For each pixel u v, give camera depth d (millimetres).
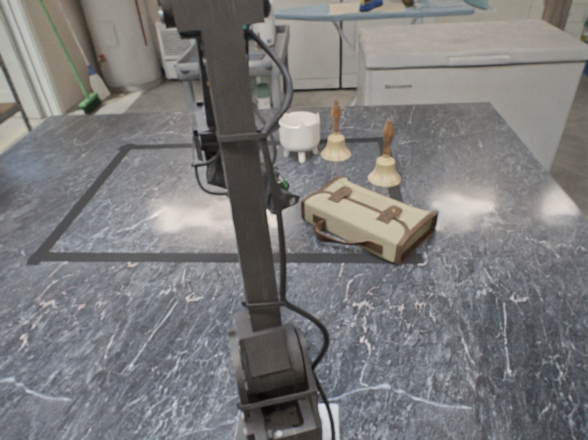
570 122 3162
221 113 367
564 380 646
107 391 672
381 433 597
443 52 1818
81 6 4146
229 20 340
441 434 591
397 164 1191
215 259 910
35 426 632
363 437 594
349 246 921
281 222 405
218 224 1011
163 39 4139
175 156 1302
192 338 746
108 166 1273
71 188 1182
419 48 1878
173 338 749
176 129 1462
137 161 1289
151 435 612
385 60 1840
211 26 339
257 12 343
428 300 787
